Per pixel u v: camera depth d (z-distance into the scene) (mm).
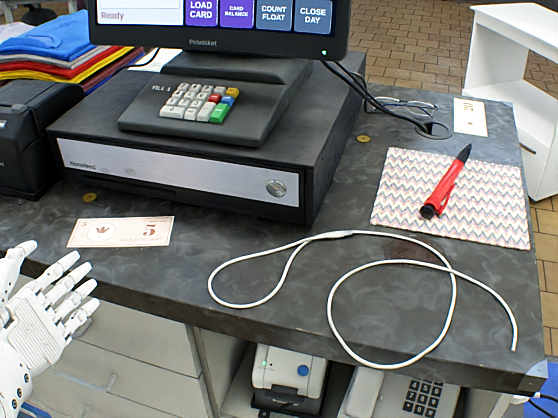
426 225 726
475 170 837
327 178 777
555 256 2155
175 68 819
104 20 763
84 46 996
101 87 901
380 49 4270
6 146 758
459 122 981
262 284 649
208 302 627
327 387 885
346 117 866
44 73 985
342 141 864
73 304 552
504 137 932
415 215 745
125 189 806
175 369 764
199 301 628
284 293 636
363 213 759
